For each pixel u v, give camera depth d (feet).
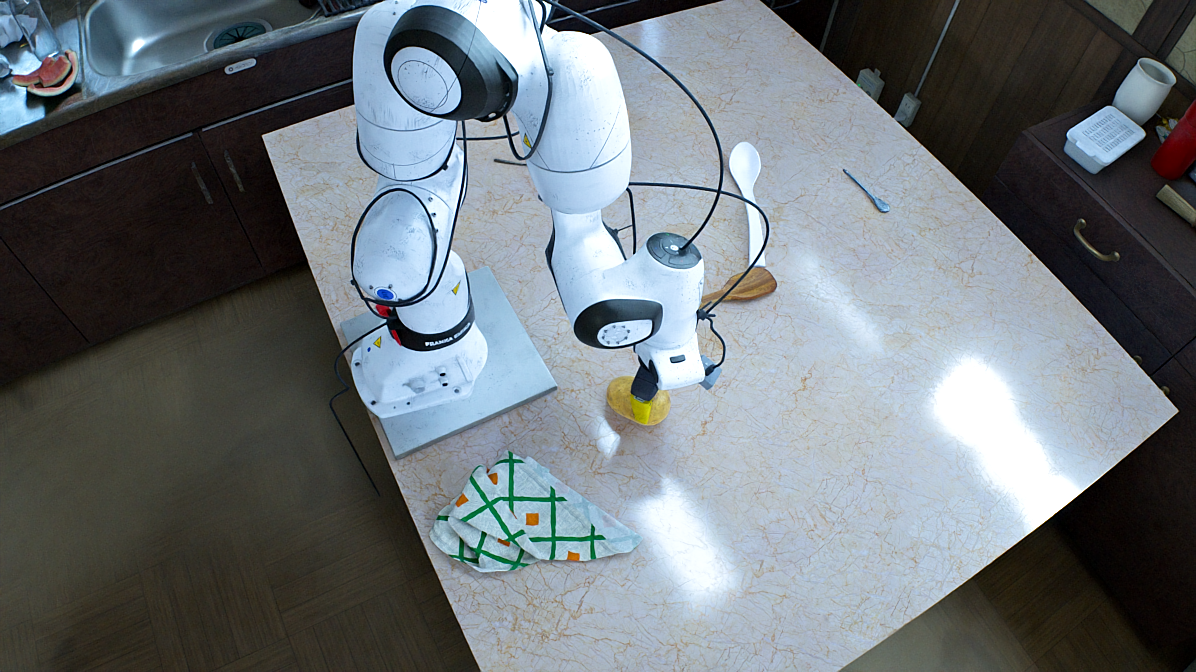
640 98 5.319
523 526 3.499
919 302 4.385
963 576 3.447
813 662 3.210
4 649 5.182
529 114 2.209
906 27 7.325
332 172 4.785
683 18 5.937
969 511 3.640
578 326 2.975
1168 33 4.916
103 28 5.647
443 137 2.583
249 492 6.115
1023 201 5.221
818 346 4.173
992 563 6.019
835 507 3.635
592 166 2.314
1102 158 4.635
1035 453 3.837
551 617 3.288
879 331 4.250
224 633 5.446
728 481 3.695
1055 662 5.538
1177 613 5.080
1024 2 5.979
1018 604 5.817
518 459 3.677
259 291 7.296
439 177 2.925
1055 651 5.590
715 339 4.170
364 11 5.396
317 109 5.974
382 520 6.049
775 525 3.573
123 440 6.306
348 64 5.796
